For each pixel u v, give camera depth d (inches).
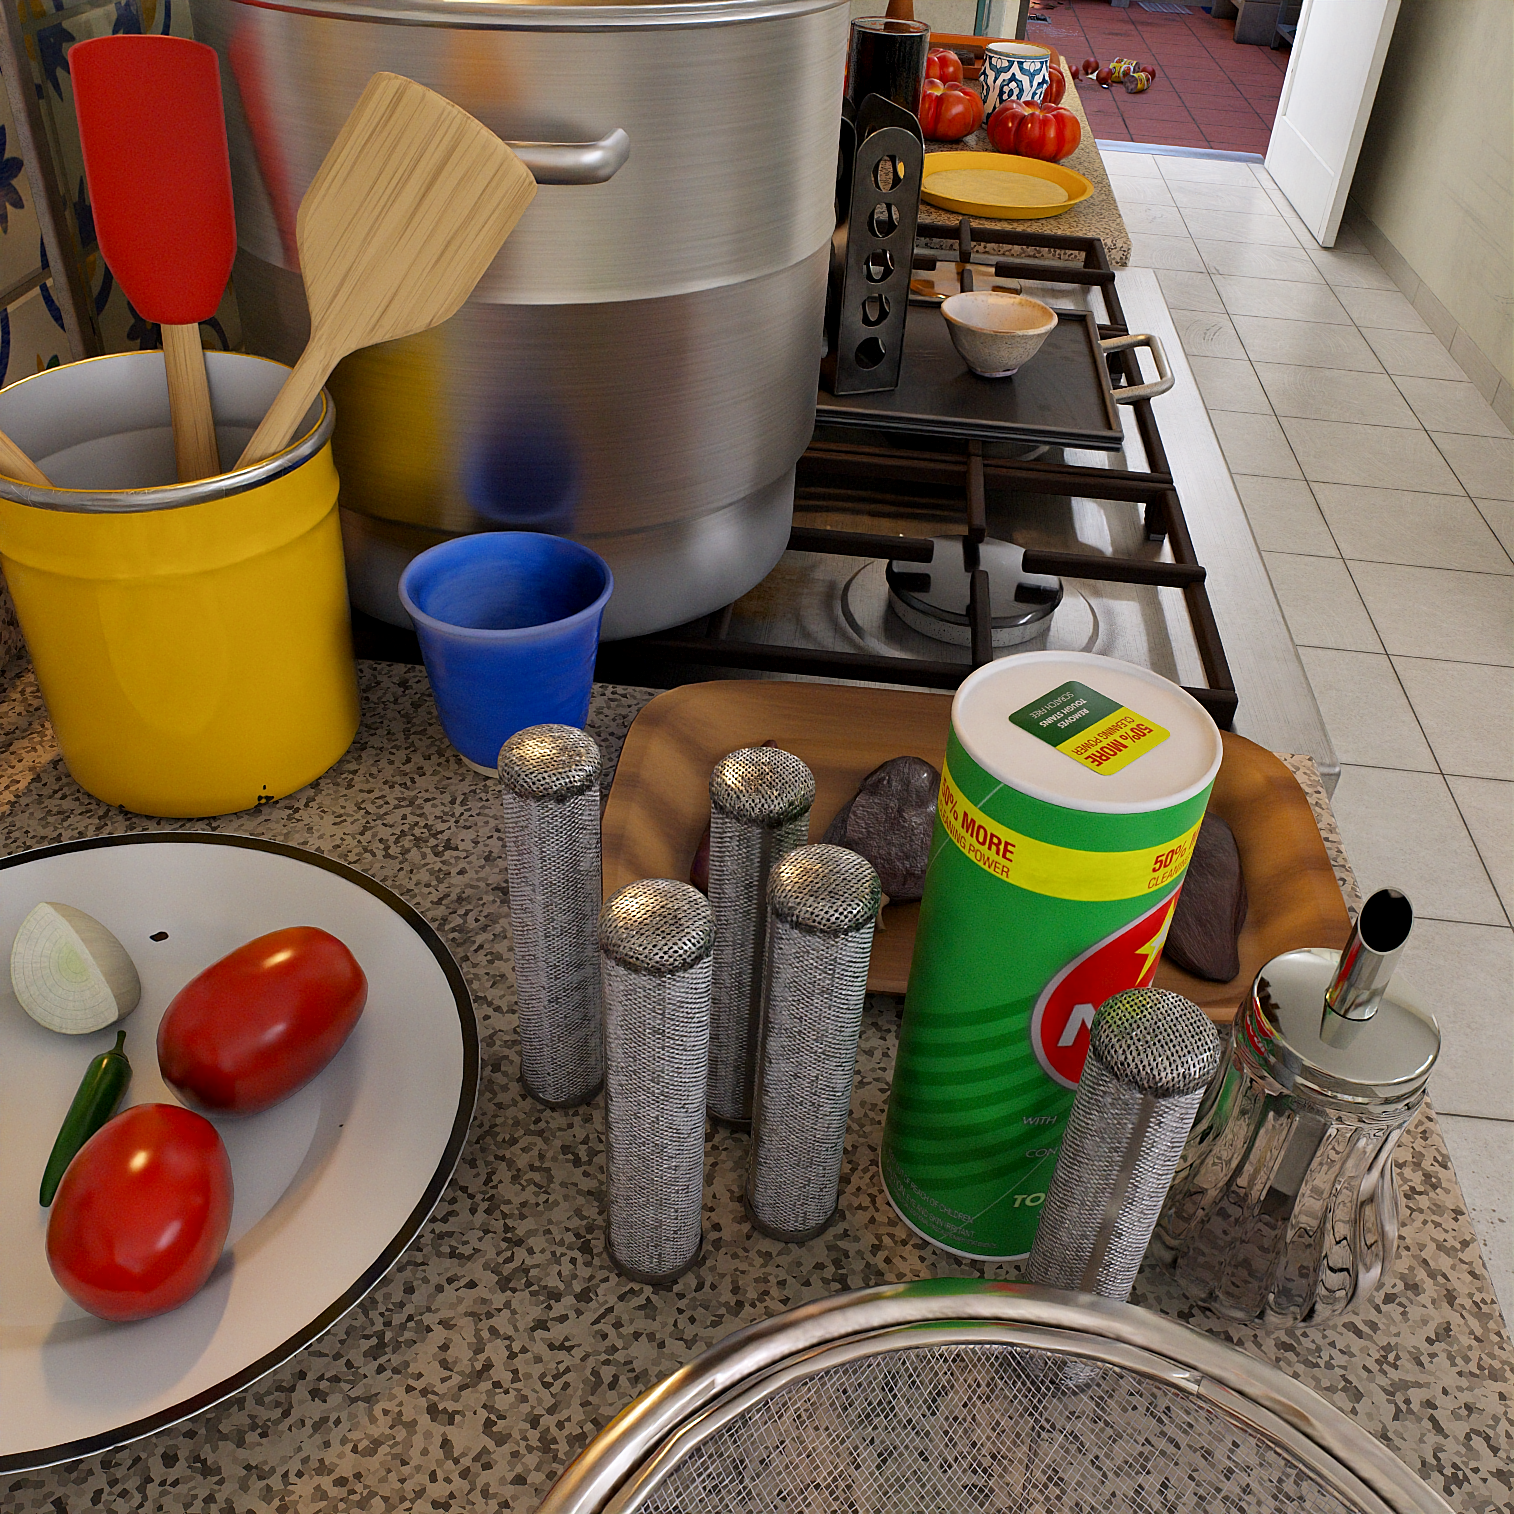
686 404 23.80
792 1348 13.23
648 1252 16.26
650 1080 14.44
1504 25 141.01
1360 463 123.50
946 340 39.25
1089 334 39.73
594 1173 17.80
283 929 18.33
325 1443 14.88
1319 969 15.03
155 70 21.08
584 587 23.72
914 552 30.31
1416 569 108.35
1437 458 125.34
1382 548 110.82
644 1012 13.88
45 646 20.99
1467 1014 70.79
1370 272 167.95
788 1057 15.24
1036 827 13.17
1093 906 13.56
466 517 24.10
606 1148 15.70
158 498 19.11
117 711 21.23
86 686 21.07
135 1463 14.58
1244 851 23.14
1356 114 165.11
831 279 34.51
